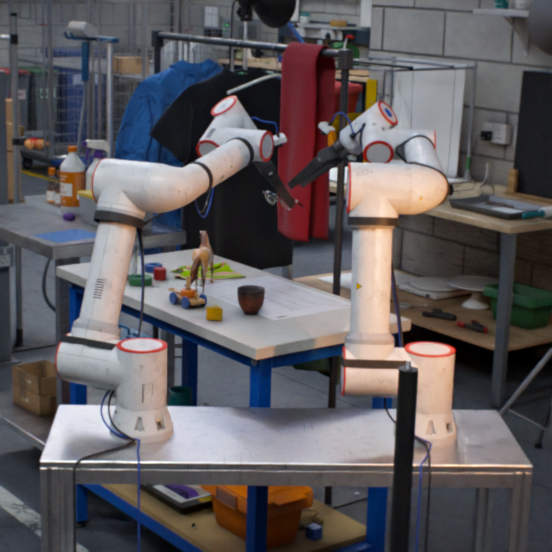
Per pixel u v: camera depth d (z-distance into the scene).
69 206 4.589
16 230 4.282
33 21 13.183
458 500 4.480
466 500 4.481
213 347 3.412
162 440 2.990
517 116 6.099
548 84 5.722
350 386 2.984
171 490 3.926
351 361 2.973
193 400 4.356
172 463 2.862
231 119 3.425
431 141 3.317
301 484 2.887
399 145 3.327
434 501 4.466
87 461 2.855
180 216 4.823
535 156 5.814
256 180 4.612
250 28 12.662
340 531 3.682
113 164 3.079
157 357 2.953
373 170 2.972
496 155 6.236
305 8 12.433
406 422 2.063
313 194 4.329
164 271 3.865
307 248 8.439
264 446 2.970
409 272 6.835
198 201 4.497
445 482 2.899
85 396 4.096
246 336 3.308
